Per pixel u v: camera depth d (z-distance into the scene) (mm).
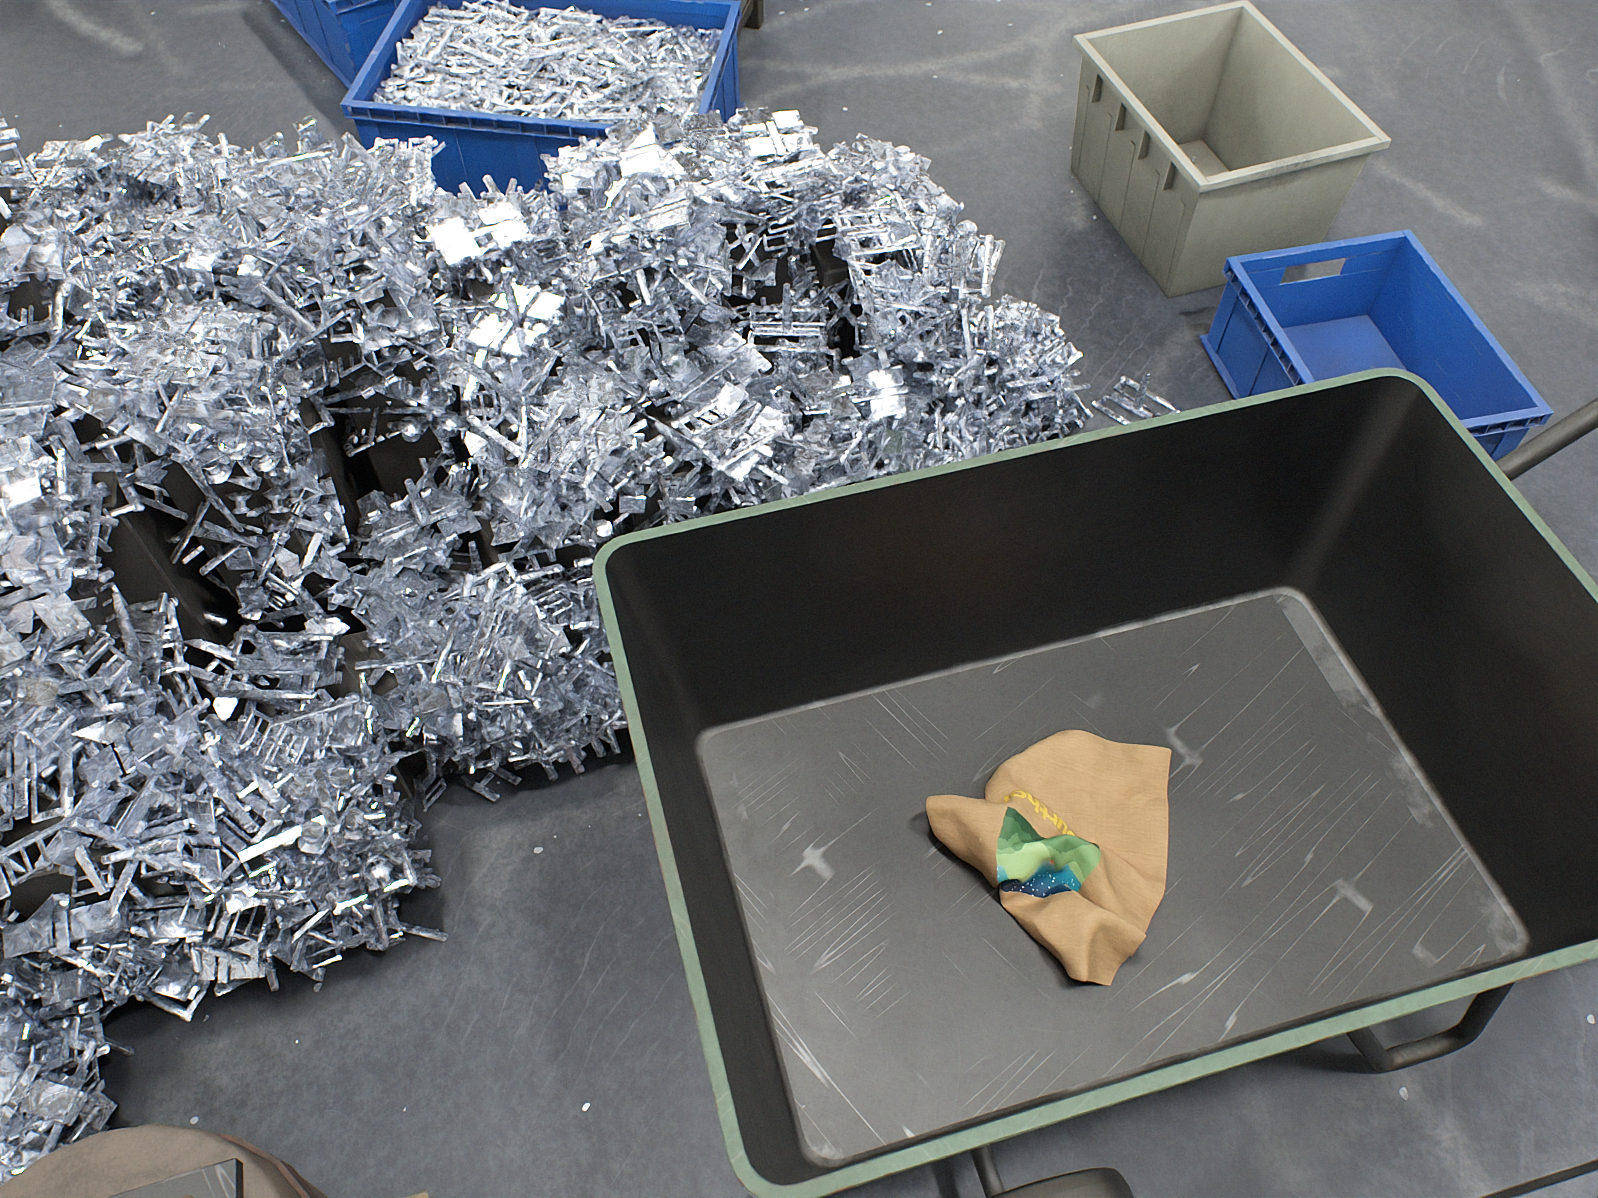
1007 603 1287
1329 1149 1329
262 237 1328
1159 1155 1324
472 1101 1354
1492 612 1158
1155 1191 1304
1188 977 1137
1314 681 1323
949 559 1219
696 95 2149
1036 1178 1310
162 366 1238
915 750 1273
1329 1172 1316
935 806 1172
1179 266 2051
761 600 1185
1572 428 1332
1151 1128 1339
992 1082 1083
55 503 1159
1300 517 1325
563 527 1401
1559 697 1103
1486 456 1154
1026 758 1240
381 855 1290
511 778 1563
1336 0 2652
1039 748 1247
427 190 1898
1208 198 1937
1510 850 1171
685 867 956
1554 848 1126
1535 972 873
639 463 1526
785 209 1706
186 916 1290
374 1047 1388
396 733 1431
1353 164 1989
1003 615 1298
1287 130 2141
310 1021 1404
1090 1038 1105
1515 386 1764
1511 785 1161
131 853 1183
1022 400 1828
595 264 1392
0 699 1200
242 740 1376
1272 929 1164
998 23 2607
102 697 1260
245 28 2584
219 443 1258
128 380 1252
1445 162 2326
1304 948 1154
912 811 1233
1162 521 1269
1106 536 1260
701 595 1159
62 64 2502
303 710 1298
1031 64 2520
